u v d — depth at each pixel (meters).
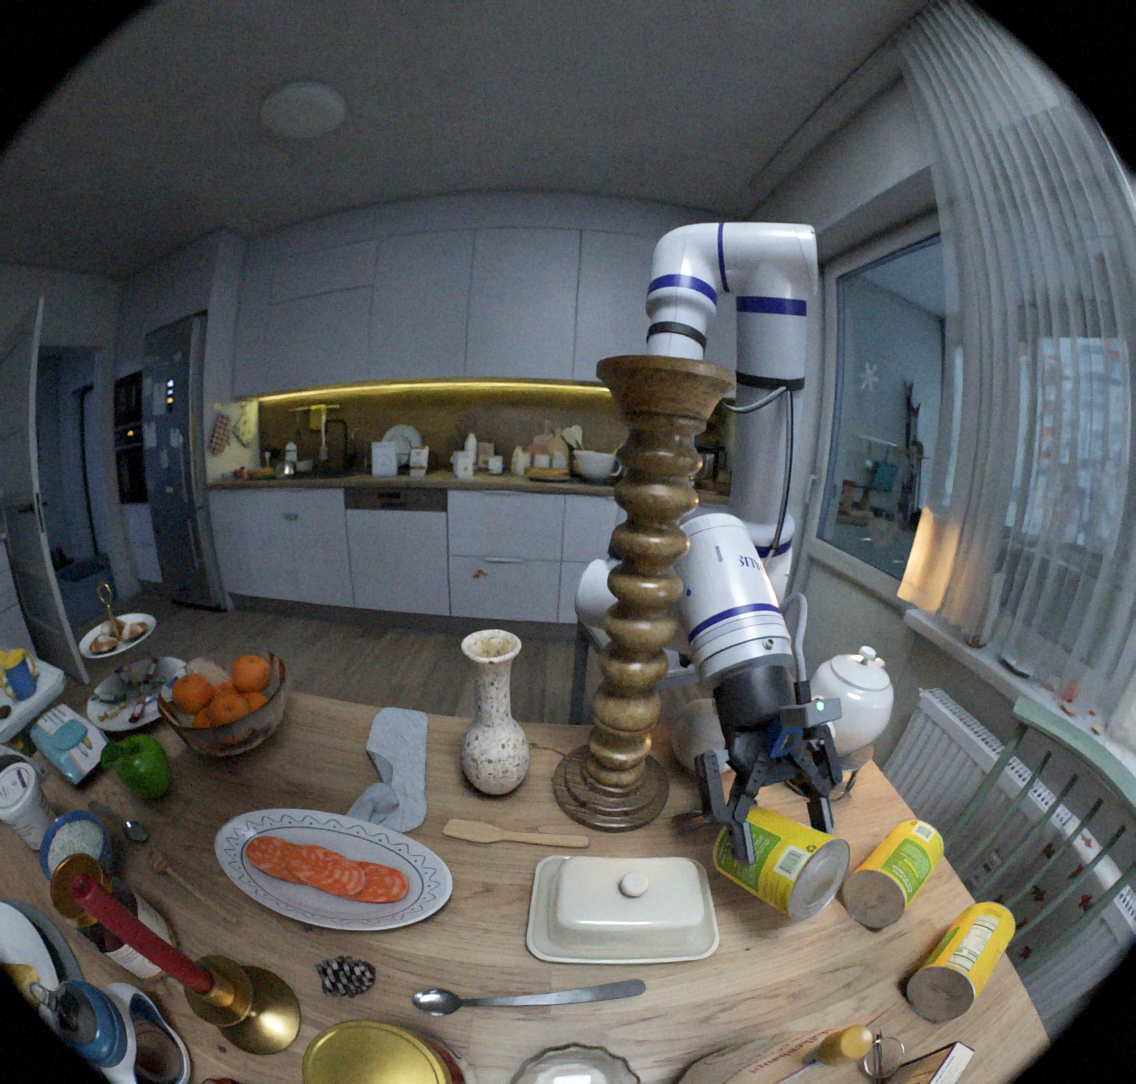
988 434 0.698
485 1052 0.140
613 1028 0.166
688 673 0.811
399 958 0.211
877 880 0.215
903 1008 0.103
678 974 0.210
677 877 0.270
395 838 0.315
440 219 1.740
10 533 0.831
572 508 1.994
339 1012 0.145
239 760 0.381
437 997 0.182
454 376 2.042
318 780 0.390
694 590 0.376
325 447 2.365
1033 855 0.243
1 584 0.673
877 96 0.444
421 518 2.006
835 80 0.474
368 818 0.338
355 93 0.729
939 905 0.190
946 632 0.715
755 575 0.359
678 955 0.222
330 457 2.450
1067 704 0.344
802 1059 0.064
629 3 0.386
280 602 2.221
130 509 1.948
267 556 2.068
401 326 1.943
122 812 0.225
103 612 1.777
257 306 1.833
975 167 0.325
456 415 2.387
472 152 1.302
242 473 2.049
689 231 0.468
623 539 0.325
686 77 0.713
